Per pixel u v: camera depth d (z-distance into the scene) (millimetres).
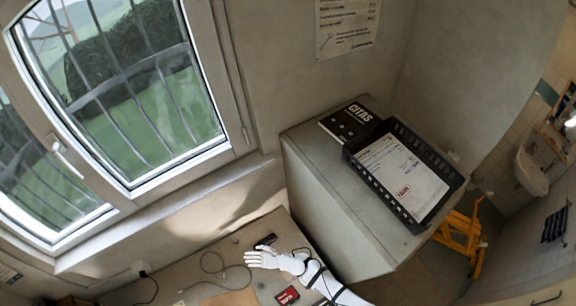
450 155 846
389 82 967
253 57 510
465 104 704
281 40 517
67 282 524
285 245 1043
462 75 658
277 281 922
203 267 965
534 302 395
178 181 672
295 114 752
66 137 335
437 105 844
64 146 333
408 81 935
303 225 1167
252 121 714
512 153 1358
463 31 556
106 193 507
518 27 343
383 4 595
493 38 458
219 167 779
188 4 347
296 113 751
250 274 942
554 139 860
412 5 664
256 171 782
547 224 681
